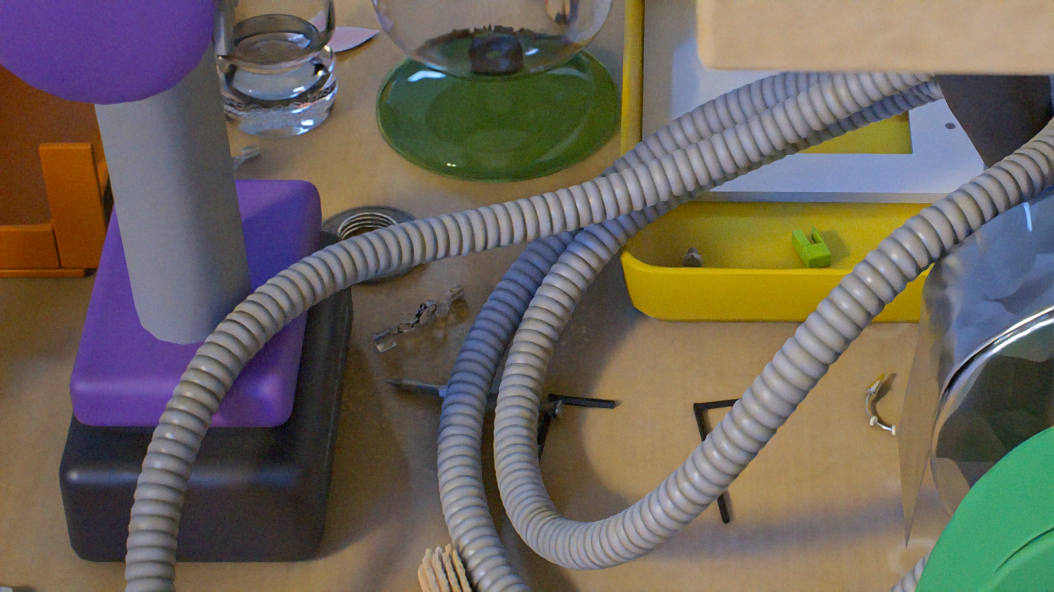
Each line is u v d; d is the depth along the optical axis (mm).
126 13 690
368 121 1036
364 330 948
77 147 928
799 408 924
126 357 830
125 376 824
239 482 837
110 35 694
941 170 1012
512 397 899
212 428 842
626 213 899
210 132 789
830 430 917
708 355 943
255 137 1027
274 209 885
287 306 832
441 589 849
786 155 1016
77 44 696
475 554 852
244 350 819
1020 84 807
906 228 759
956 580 683
